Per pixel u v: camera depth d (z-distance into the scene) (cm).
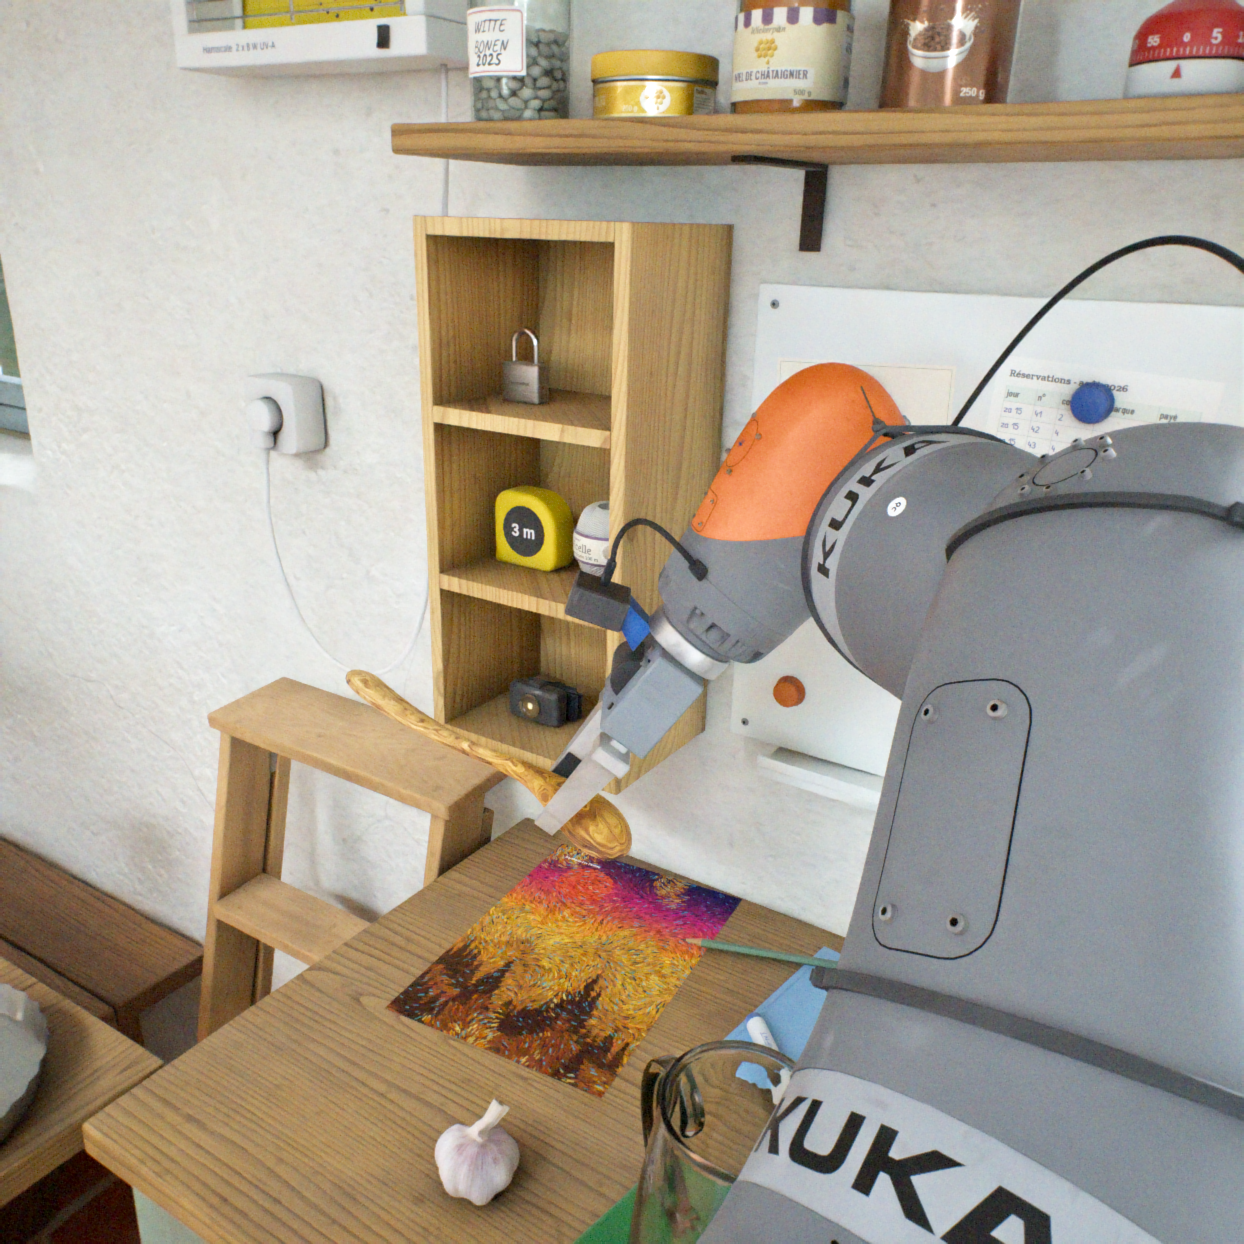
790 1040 90.0
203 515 141.0
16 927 168.0
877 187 83.4
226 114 118.5
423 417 93.1
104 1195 176.6
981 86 67.0
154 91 123.7
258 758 135.4
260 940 130.6
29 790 189.7
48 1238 169.5
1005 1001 26.1
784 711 99.3
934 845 29.3
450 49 94.9
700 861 111.9
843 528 53.1
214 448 135.9
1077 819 27.1
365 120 108.5
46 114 134.9
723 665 76.5
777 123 68.5
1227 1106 24.3
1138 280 75.5
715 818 109.2
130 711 164.7
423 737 124.8
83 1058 100.5
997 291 80.7
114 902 174.3
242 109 116.9
